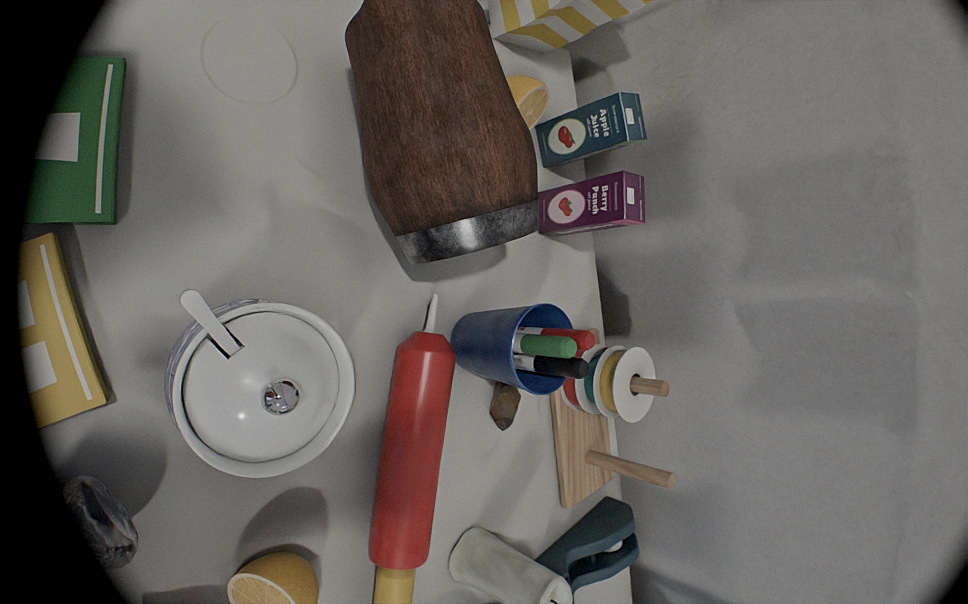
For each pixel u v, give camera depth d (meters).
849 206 0.388
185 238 0.276
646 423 0.592
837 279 0.405
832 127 0.387
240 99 0.300
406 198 0.298
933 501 0.361
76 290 0.231
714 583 0.548
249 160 0.305
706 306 0.507
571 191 0.469
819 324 0.423
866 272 0.386
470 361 0.395
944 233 0.336
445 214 0.298
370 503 0.360
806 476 0.450
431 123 0.281
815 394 0.434
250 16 0.302
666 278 0.538
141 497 0.249
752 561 0.506
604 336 0.620
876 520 0.401
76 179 0.221
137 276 0.256
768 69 0.418
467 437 0.430
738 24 0.429
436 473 0.353
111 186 0.234
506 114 0.305
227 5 0.290
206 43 0.282
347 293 0.354
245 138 0.303
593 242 0.608
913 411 0.370
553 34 0.480
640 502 0.619
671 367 0.552
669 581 0.601
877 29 0.344
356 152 0.361
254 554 0.295
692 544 0.565
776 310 0.452
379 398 0.370
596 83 0.565
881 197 0.368
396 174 0.294
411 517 0.333
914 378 0.367
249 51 0.303
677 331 0.538
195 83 0.279
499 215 0.307
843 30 0.364
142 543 0.246
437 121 0.282
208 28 0.282
